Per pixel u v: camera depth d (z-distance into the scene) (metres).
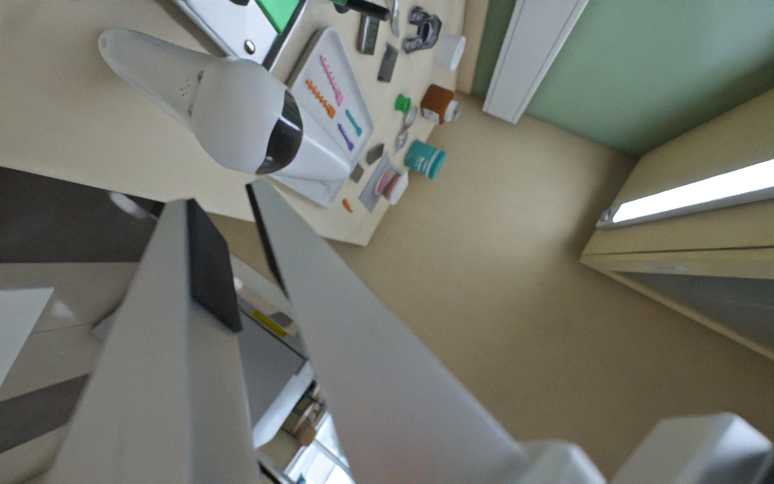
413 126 0.636
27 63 0.122
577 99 0.613
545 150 0.735
